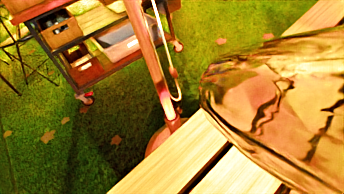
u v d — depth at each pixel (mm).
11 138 1600
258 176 257
